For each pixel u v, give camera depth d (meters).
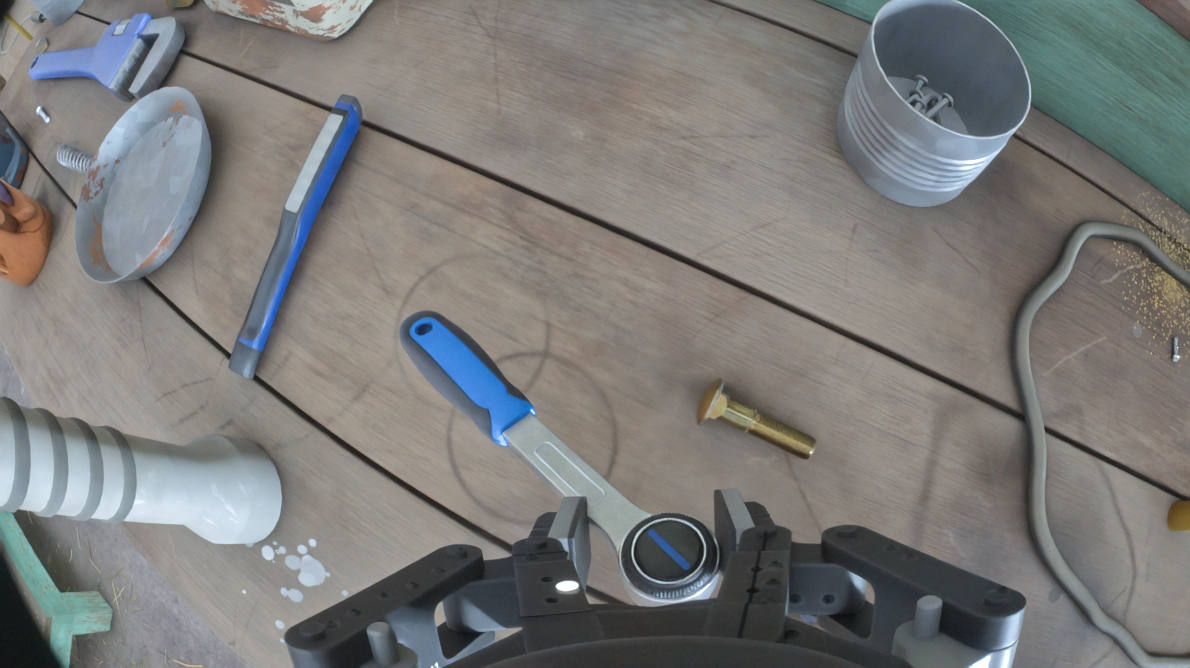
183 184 0.333
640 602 0.160
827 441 0.273
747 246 0.301
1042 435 0.256
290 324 0.303
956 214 0.301
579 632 0.083
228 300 0.309
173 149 0.343
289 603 0.258
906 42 0.293
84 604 0.954
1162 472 0.249
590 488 0.185
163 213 0.328
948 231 0.298
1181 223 0.291
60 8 0.412
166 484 0.195
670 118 0.324
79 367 0.303
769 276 0.296
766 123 0.320
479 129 0.329
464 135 0.328
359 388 0.291
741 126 0.320
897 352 0.283
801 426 0.275
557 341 0.293
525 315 0.297
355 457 0.281
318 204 0.309
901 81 0.323
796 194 0.308
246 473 0.249
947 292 0.289
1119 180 0.302
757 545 0.130
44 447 0.129
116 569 1.084
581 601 0.099
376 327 0.299
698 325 0.292
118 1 0.420
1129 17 0.214
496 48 0.345
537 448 0.197
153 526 0.270
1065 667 0.224
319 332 0.300
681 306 0.295
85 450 0.152
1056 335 0.278
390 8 0.362
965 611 0.086
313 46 0.359
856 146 0.294
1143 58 0.228
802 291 0.293
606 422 0.281
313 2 0.316
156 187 0.335
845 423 0.274
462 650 0.118
